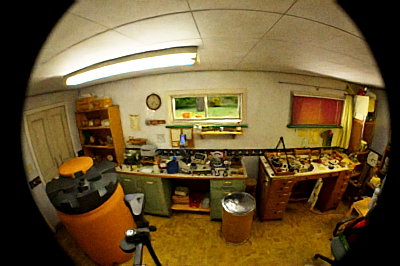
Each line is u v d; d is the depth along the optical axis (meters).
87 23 0.318
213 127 2.337
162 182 2.097
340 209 1.938
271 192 1.909
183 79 2.207
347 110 1.983
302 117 2.161
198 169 2.177
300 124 2.199
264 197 2.091
